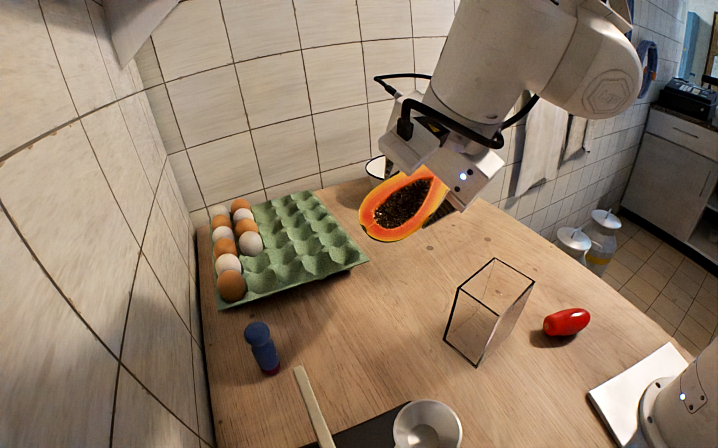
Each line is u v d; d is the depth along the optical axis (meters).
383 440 0.255
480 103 0.190
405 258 0.497
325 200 0.710
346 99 0.664
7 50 0.123
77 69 0.229
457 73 0.186
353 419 0.301
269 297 0.484
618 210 1.588
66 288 0.154
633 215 1.469
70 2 0.220
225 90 0.582
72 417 0.117
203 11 0.483
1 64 0.117
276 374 0.367
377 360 0.356
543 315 0.340
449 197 0.296
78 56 0.234
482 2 0.137
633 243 1.337
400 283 0.454
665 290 1.000
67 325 0.143
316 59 0.596
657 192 1.202
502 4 0.127
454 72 0.188
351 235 0.579
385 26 0.587
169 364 0.278
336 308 0.440
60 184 0.174
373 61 0.629
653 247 1.250
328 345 0.390
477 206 0.579
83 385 0.137
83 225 0.195
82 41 0.247
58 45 0.192
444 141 0.237
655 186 1.207
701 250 0.955
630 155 1.266
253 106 0.617
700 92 0.782
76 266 0.172
